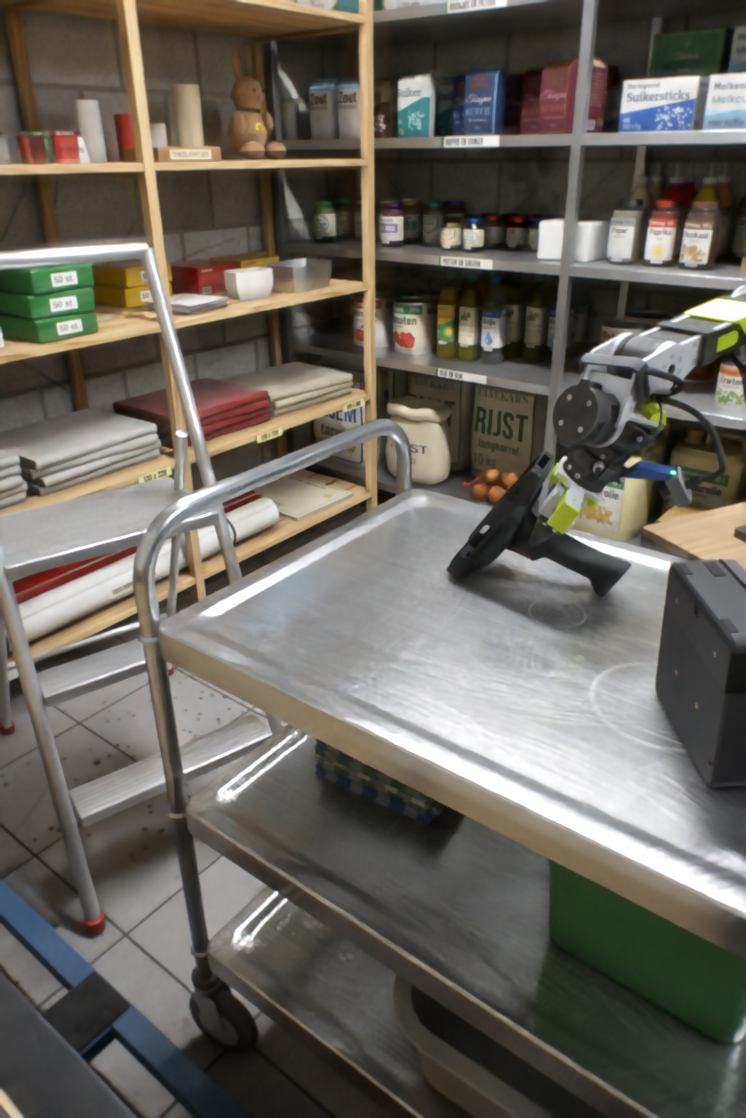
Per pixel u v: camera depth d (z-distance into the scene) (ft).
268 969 3.731
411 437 9.768
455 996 2.679
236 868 5.230
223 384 8.656
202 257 9.026
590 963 2.731
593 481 3.001
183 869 3.614
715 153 7.987
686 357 2.829
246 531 8.607
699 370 8.209
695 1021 2.525
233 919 3.959
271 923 3.959
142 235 8.363
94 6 6.762
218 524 5.108
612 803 2.200
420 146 8.111
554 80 7.494
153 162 6.372
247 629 3.023
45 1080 1.375
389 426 3.942
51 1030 1.446
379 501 10.730
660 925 2.444
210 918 4.889
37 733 4.563
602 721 2.517
